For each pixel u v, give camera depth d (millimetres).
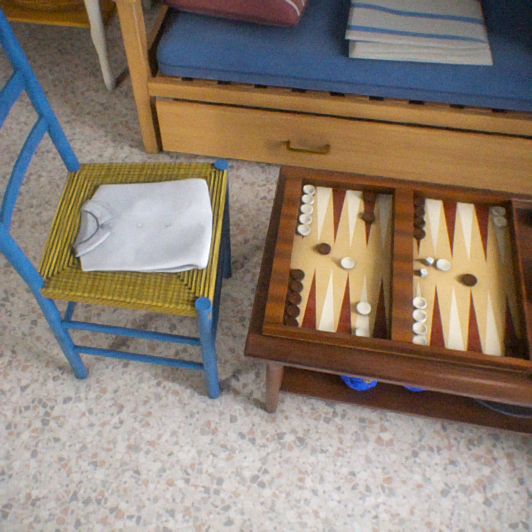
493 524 1295
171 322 1611
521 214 1246
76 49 2315
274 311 1097
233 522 1318
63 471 1396
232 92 1690
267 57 1607
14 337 1604
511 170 1690
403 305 1095
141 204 1240
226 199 1396
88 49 2312
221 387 1499
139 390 1503
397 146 1702
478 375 1048
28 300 1669
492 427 1256
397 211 1220
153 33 1805
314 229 1235
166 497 1354
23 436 1448
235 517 1324
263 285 1171
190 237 1185
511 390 1030
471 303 1121
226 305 1634
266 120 1721
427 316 1109
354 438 1413
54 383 1523
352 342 1065
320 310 1125
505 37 1591
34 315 1640
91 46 2322
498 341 1075
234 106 1848
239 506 1337
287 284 1161
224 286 1670
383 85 1579
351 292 1145
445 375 1050
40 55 2302
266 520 1318
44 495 1367
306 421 1441
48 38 2363
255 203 1837
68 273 1169
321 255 1197
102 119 2081
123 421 1459
